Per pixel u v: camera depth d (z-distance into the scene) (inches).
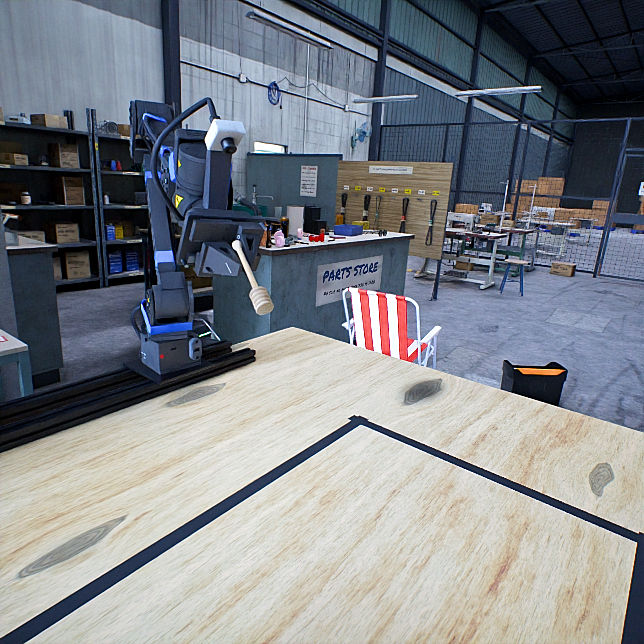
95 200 198.52
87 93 205.50
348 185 242.60
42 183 198.99
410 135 436.89
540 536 24.09
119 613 18.53
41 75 190.16
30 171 194.44
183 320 38.48
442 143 492.11
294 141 315.54
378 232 163.47
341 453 30.48
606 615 19.73
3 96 181.56
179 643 17.48
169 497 25.36
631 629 19.15
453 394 40.35
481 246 259.97
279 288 116.56
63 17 191.93
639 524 25.43
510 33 578.44
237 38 261.50
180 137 22.48
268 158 274.39
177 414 34.21
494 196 661.10
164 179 26.01
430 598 20.05
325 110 333.90
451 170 207.80
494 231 305.68
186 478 27.04
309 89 316.24
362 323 100.57
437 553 22.56
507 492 27.50
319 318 133.16
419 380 42.88
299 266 120.96
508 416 36.94
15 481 25.91
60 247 191.50
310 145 329.23
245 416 34.50
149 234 131.37
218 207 22.79
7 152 178.81
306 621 18.66
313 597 19.76
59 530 22.59
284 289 118.17
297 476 27.83
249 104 278.27
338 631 18.32
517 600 20.21
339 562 21.67
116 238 215.26
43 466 27.35
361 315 99.44
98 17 202.42
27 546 21.53
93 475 26.81
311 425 33.78
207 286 185.71
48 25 188.35
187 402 36.11
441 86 462.18
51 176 194.68
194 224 20.61
